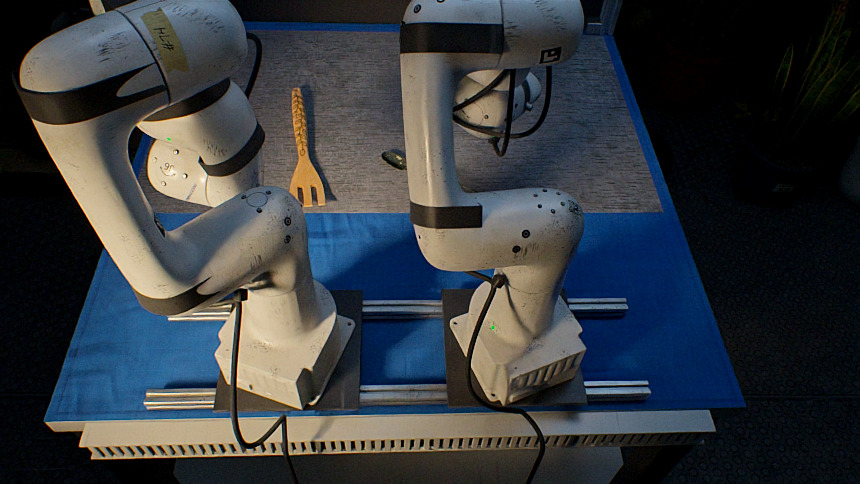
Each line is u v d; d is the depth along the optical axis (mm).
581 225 669
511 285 722
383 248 1002
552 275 695
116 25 480
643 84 2454
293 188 1060
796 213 2077
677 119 2337
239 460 1271
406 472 1272
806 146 1942
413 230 1027
